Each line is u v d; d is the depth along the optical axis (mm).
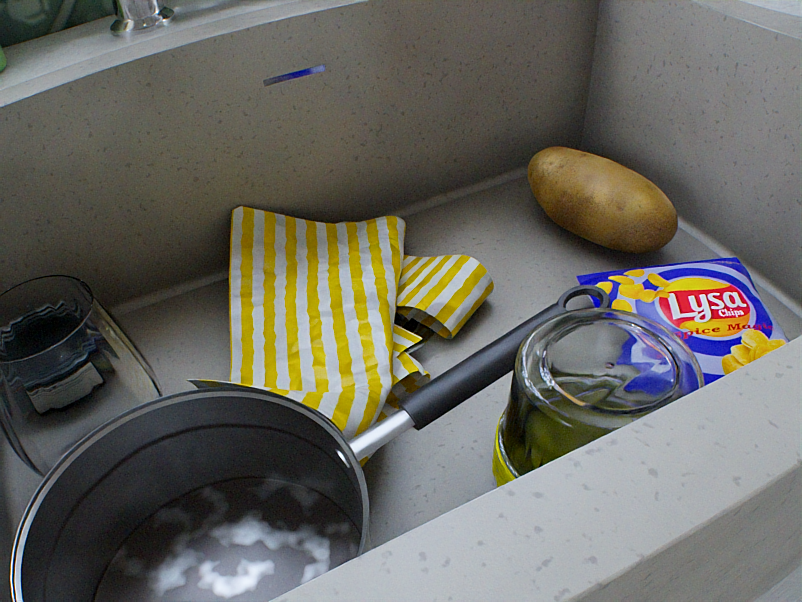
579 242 531
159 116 423
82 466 315
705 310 404
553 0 494
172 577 349
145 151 434
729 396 181
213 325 488
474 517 160
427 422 316
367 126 502
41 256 447
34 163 401
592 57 552
